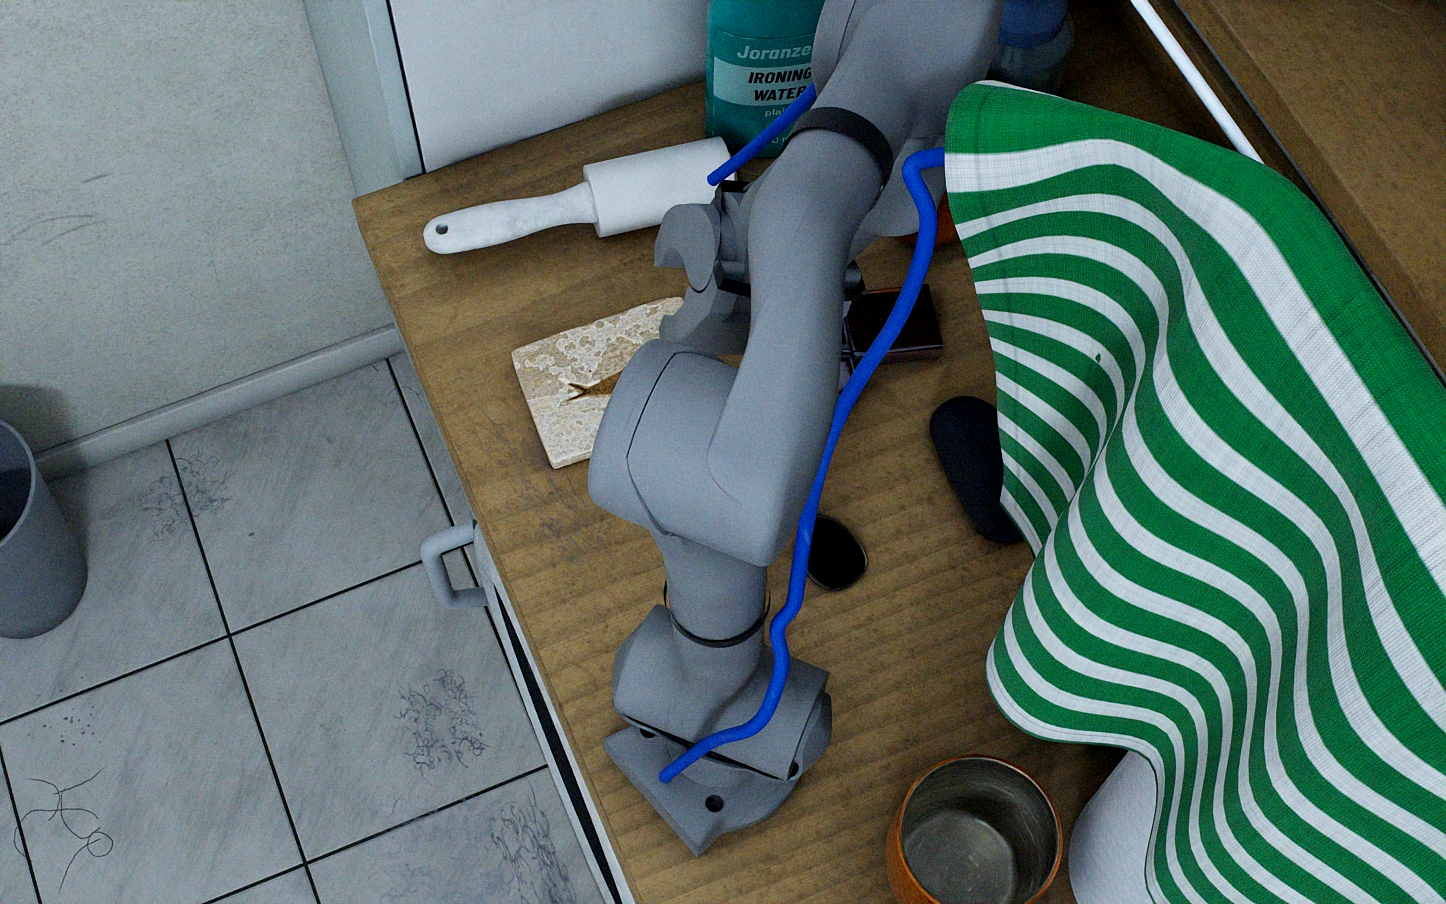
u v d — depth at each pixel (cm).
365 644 201.8
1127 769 89.0
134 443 211.2
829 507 111.8
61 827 190.5
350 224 194.9
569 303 118.6
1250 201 38.3
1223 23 80.0
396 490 211.2
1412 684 36.6
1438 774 37.4
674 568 69.9
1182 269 42.1
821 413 60.1
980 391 116.1
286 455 213.0
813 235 60.8
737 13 111.4
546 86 121.1
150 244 182.6
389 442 214.2
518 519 110.9
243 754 195.1
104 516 208.6
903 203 77.4
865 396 115.7
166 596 203.9
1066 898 100.3
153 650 200.7
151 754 194.8
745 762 93.2
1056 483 57.5
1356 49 79.3
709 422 59.6
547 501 111.6
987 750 104.5
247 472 211.8
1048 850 96.8
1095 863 94.9
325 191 188.0
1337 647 39.3
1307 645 41.5
